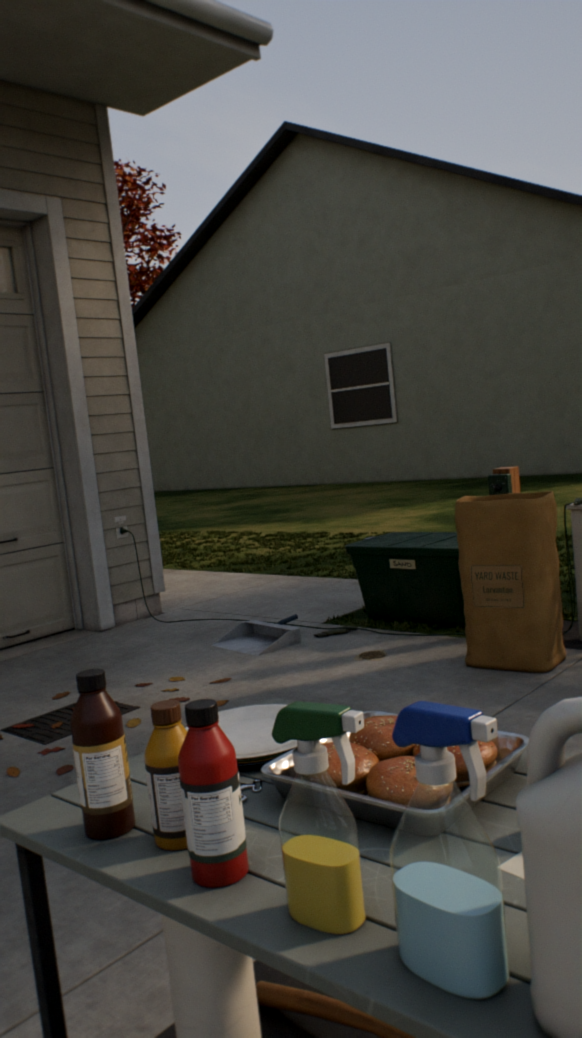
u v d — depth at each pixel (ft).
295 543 26.449
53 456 16.746
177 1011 3.746
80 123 16.411
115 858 3.194
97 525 16.547
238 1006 3.714
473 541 11.569
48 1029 3.682
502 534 11.343
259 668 12.925
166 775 3.164
